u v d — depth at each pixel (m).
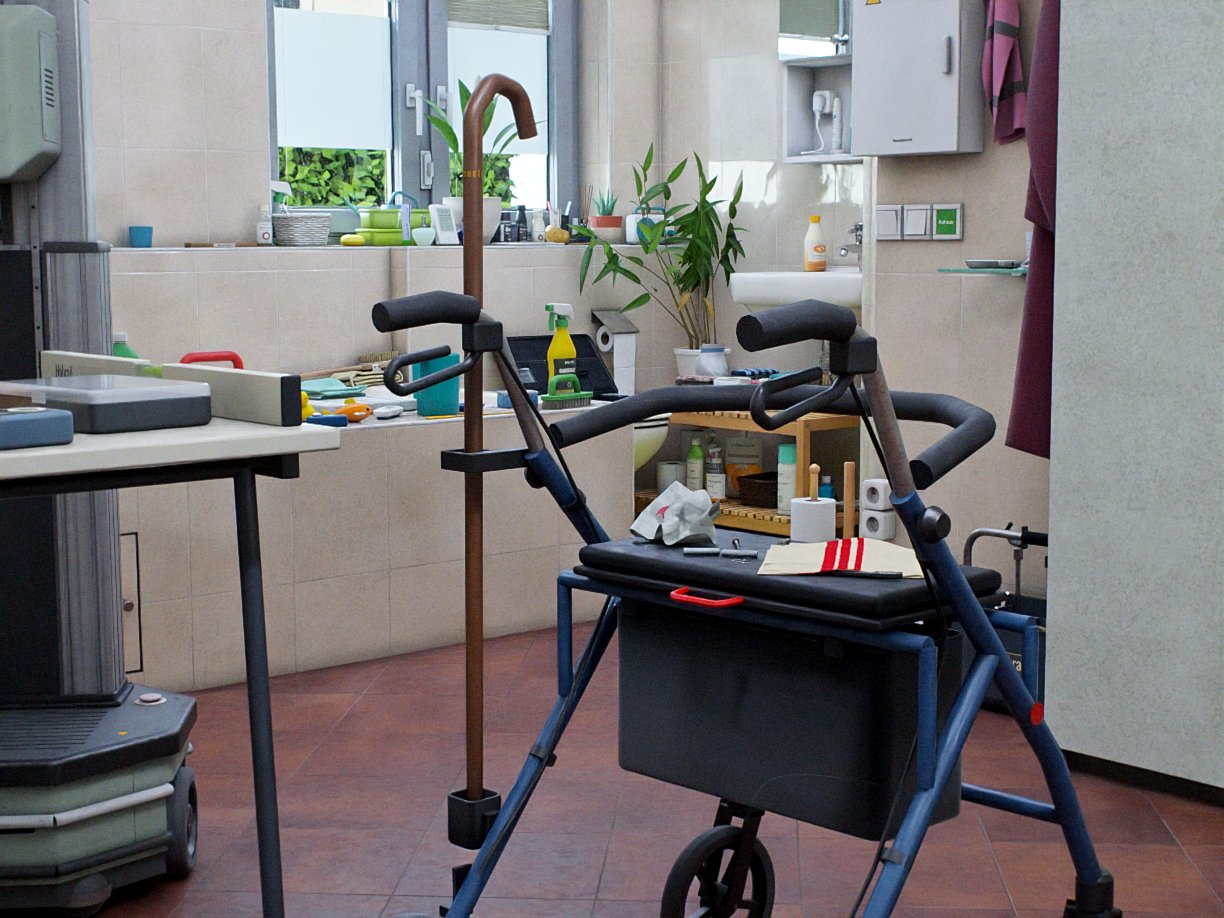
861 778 1.900
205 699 3.930
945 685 1.942
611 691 3.981
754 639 1.992
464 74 6.029
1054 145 3.319
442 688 4.016
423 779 3.335
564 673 2.193
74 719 2.777
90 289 2.788
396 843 2.980
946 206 4.120
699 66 6.186
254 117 5.343
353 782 3.318
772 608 1.917
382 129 5.844
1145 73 3.099
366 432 4.240
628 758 2.153
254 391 1.857
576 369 5.780
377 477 4.271
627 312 6.069
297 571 4.154
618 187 6.258
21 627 2.839
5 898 2.591
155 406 1.791
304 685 4.050
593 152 6.280
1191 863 2.864
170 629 3.961
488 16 6.048
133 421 1.775
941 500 4.214
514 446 4.523
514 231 6.065
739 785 2.027
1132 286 3.152
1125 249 3.156
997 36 3.899
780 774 1.981
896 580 1.903
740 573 1.958
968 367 4.124
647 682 2.119
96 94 5.026
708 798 3.212
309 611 4.183
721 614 1.994
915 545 1.789
